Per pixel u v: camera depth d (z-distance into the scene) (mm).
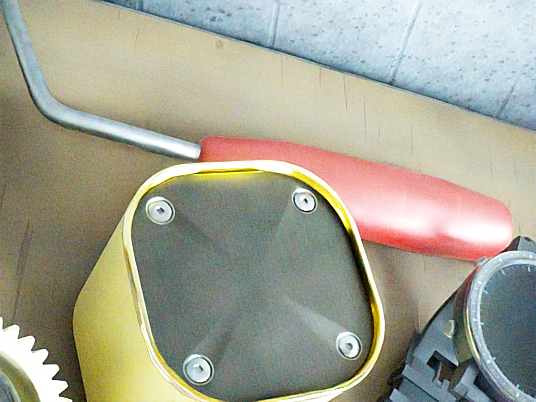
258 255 208
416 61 340
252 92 310
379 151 320
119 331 201
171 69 300
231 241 206
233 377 190
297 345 200
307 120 313
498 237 292
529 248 245
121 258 196
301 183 223
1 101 268
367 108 328
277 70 319
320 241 216
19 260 246
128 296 193
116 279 200
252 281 204
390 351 280
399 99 337
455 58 337
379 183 277
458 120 344
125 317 196
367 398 268
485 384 215
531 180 345
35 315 240
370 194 275
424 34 326
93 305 219
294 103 315
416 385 266
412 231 282
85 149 272
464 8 313
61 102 277
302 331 202
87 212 262
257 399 190
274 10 319
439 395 267
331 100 322
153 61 299
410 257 302
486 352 215
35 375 189
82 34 293
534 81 347
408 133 330
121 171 273
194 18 324
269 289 204
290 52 338
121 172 273
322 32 328
